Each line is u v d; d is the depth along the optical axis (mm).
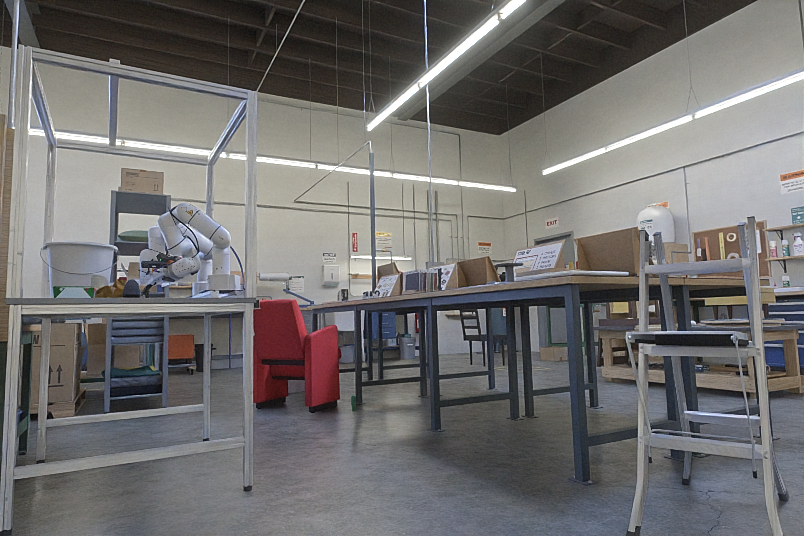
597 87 8684
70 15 7174
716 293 2999
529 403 3488
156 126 7859
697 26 7091
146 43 7599
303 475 2302
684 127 7279
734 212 6642
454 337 9979
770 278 6247
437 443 2826
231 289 2373
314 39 7536
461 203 10301
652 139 7729
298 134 8912
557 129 9494
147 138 7783
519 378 5678
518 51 8548
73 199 7256
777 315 5533
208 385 3044
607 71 8444
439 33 7850
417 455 2589
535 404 3987
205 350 3055
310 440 2976
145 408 4285
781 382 4076
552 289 2282
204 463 2543
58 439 3178
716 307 4434
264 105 8682
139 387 4247
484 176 10724
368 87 9269
